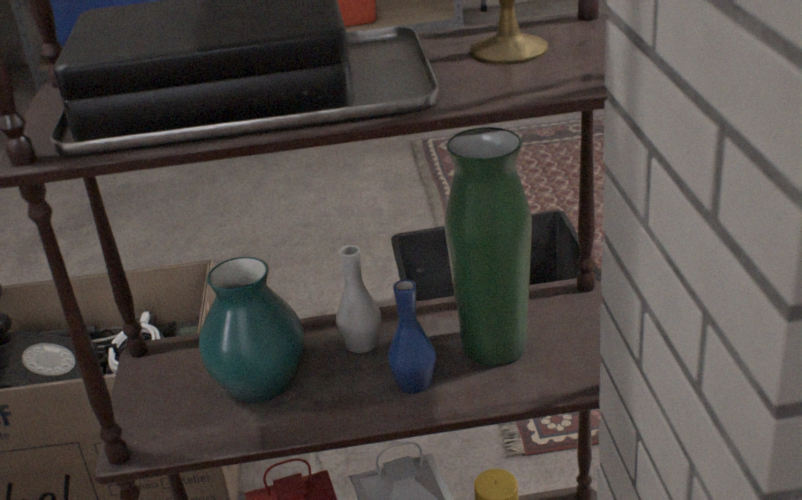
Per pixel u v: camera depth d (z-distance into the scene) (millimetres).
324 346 1327
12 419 1614
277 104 982
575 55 1085
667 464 845
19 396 1591
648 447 897
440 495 1389
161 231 2775
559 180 2817
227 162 3136
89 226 2840
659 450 863
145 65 943
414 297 1167
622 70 818
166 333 1950
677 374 785
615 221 905
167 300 1913
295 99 983
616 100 854
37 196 976
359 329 1275
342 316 1280
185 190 2988
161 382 1290
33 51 3731
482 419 1176
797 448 626
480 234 1145
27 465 1665
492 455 1880
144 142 962
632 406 932
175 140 965
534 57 1085
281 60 960
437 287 2234
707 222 681
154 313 1925
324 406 1219
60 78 939
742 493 680
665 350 807
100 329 1919
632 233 857
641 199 815
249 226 2755
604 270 965
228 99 972
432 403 1205
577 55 1084
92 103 954
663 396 830
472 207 1139
